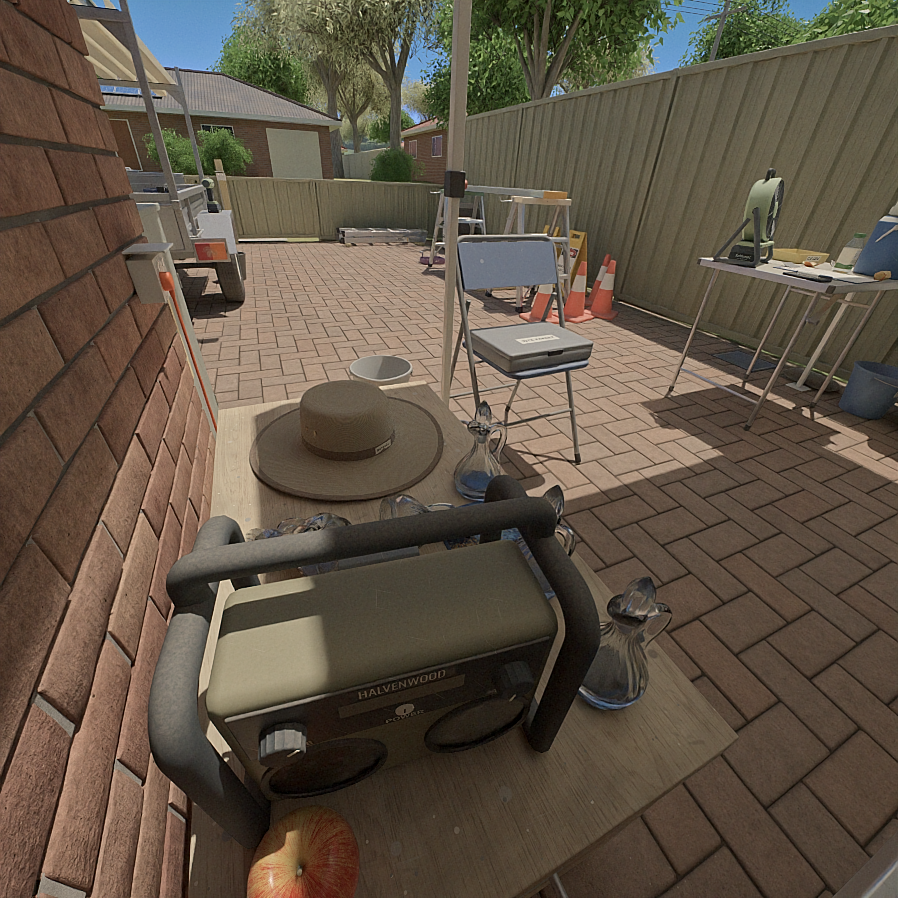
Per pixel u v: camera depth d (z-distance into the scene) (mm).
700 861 665
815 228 2459
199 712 389
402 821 329
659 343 2970
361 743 285
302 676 238
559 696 304
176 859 523
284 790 302
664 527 1342
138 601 583
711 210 3022
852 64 2142
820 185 2374
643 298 3742
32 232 490
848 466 1699
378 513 635
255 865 259
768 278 1649
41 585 385
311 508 638
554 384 2268
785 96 2454
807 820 710
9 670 324
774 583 1163
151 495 716
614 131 3665
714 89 2822
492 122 5388
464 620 272
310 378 2192
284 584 291
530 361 1275
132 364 758
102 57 2588
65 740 377
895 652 992
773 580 1172
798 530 1355
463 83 913
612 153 3709
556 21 8626
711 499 1476
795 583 1166
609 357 2673
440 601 284
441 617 273
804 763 786
